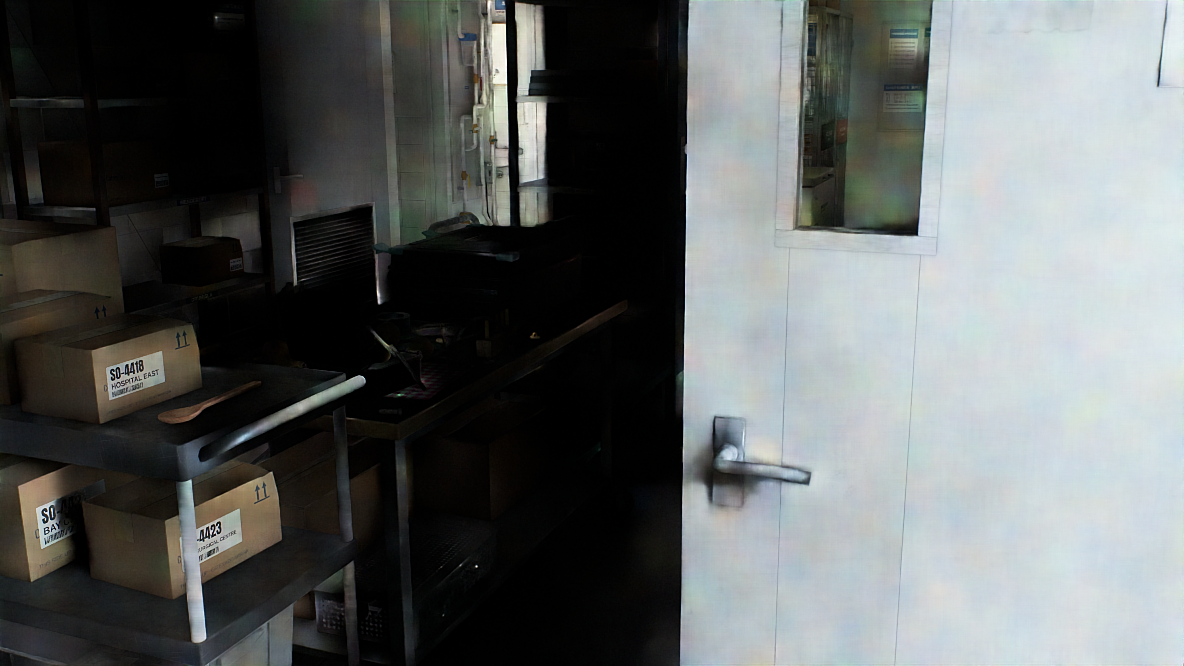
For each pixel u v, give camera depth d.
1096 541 1.330
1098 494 1.317
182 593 2.079
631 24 5.483
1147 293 1.251
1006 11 1.243
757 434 1.463
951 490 1.382
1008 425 1.339
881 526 1.426
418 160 7.925
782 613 1.505
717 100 1.387
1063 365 1.301
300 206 5.506
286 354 2.733
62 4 4.561
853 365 1.395
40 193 4.535
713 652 1.558
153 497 2.131
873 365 1.385
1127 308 1.262
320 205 5.650
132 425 1.992
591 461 4.392
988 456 1.356
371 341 2.618
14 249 3.180
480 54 7.908
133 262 5.035
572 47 5.626
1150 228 1.235
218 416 2.041
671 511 3.892
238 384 2.249
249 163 5.719
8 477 2.133
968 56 1.267
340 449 2.265
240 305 5.743
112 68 4.506
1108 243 1.255
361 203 5.970
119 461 1.876
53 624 2.028
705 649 1.562
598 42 5.567
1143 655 1.338
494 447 3.288
